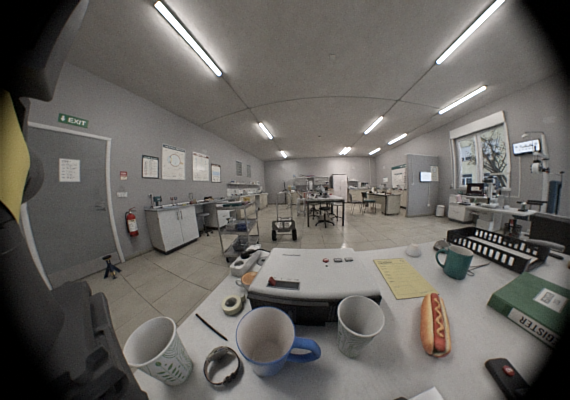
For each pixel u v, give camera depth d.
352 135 4.058
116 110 0.847
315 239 2.330
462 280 0.166
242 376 0.096
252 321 0.151
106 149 0.838
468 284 0.145
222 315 0.215
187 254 1.632
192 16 0.471
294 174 7.967
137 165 1.352
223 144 3.936
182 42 0.689
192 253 1.688
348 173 7.354
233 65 1.241
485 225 0.647
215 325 0.185
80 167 0.544
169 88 1.269
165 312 0.596
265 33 0.842
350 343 0.114
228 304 0.249
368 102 2.108
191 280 1.070
